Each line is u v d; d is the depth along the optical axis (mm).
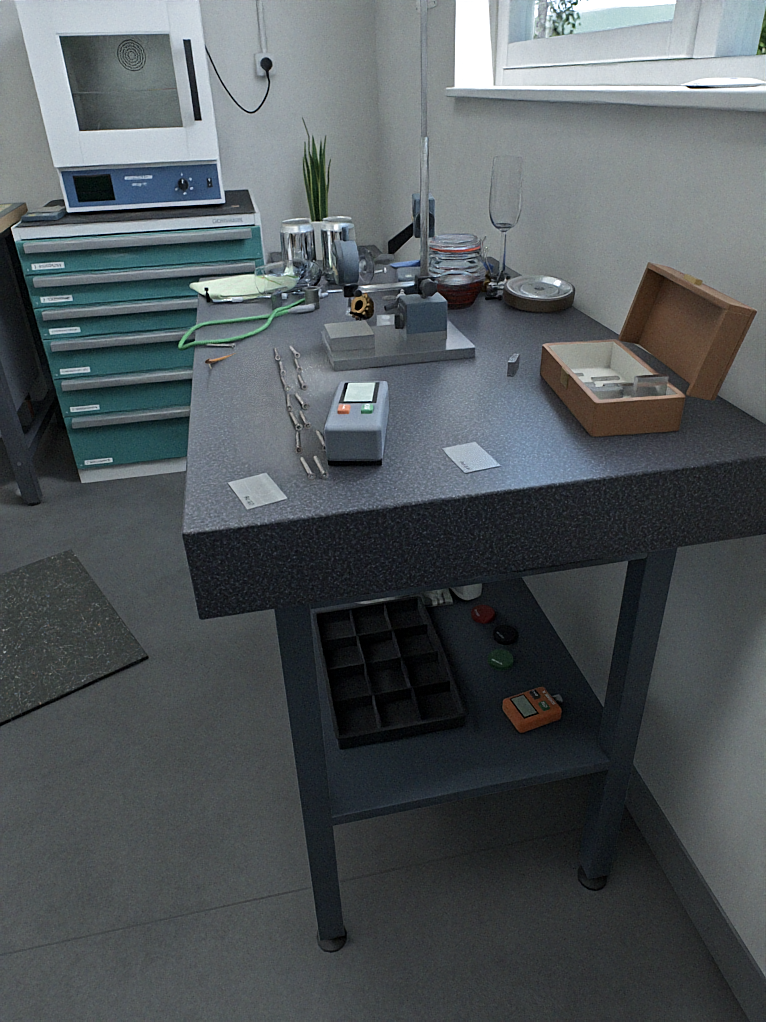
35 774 1460
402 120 2363
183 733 1541
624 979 1099
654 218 1031
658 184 1011
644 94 973
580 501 713
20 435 2294
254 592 685
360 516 669
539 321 1157
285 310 1220
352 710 1153
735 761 1008
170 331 2317
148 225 2178
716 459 731
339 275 964
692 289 791
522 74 1656
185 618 1874
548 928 1168
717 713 1036
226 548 655
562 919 1180
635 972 1107
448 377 952
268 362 1023
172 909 1212
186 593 1967
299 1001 1085
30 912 1215
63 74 2019
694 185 934
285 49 2541
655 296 911
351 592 709
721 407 843
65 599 1942
